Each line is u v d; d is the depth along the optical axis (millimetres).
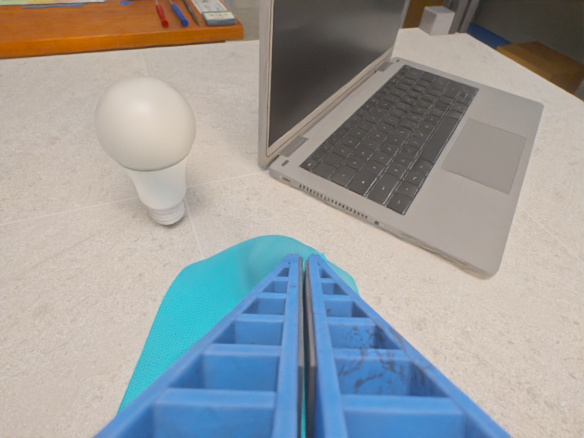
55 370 215
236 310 76
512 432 214
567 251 317
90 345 227
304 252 132
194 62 500
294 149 366
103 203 309
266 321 72
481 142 400
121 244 282
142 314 244
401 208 317
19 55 571
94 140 366
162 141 218
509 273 295
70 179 325
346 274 252
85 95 421
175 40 647
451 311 266
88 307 244
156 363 221
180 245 286
